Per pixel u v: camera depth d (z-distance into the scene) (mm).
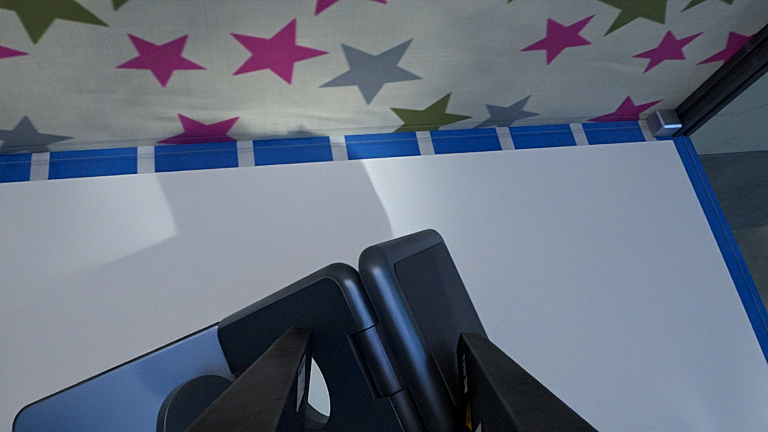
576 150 477
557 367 393
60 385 330
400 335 161
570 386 388
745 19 396
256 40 331
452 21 346
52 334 341
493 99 434
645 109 491
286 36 333
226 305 369
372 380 169
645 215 462
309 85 378
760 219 1528
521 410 117
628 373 400
